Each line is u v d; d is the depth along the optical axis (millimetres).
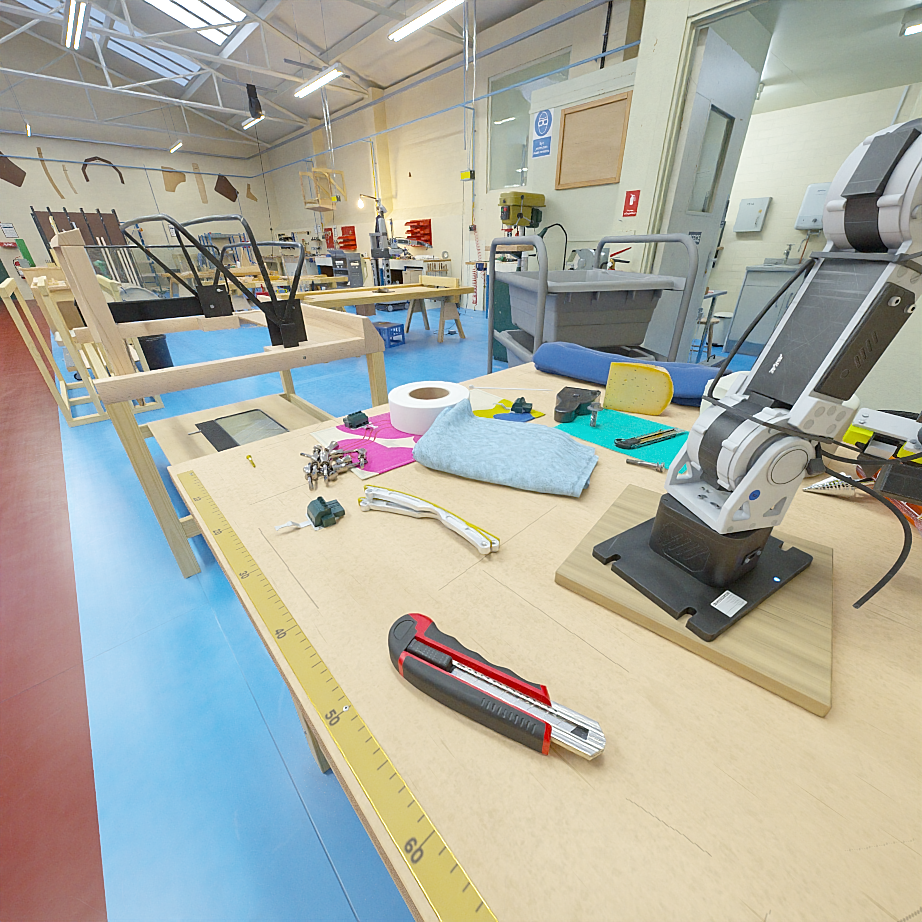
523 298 1606
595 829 239
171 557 1715
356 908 802
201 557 1713
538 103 3793
